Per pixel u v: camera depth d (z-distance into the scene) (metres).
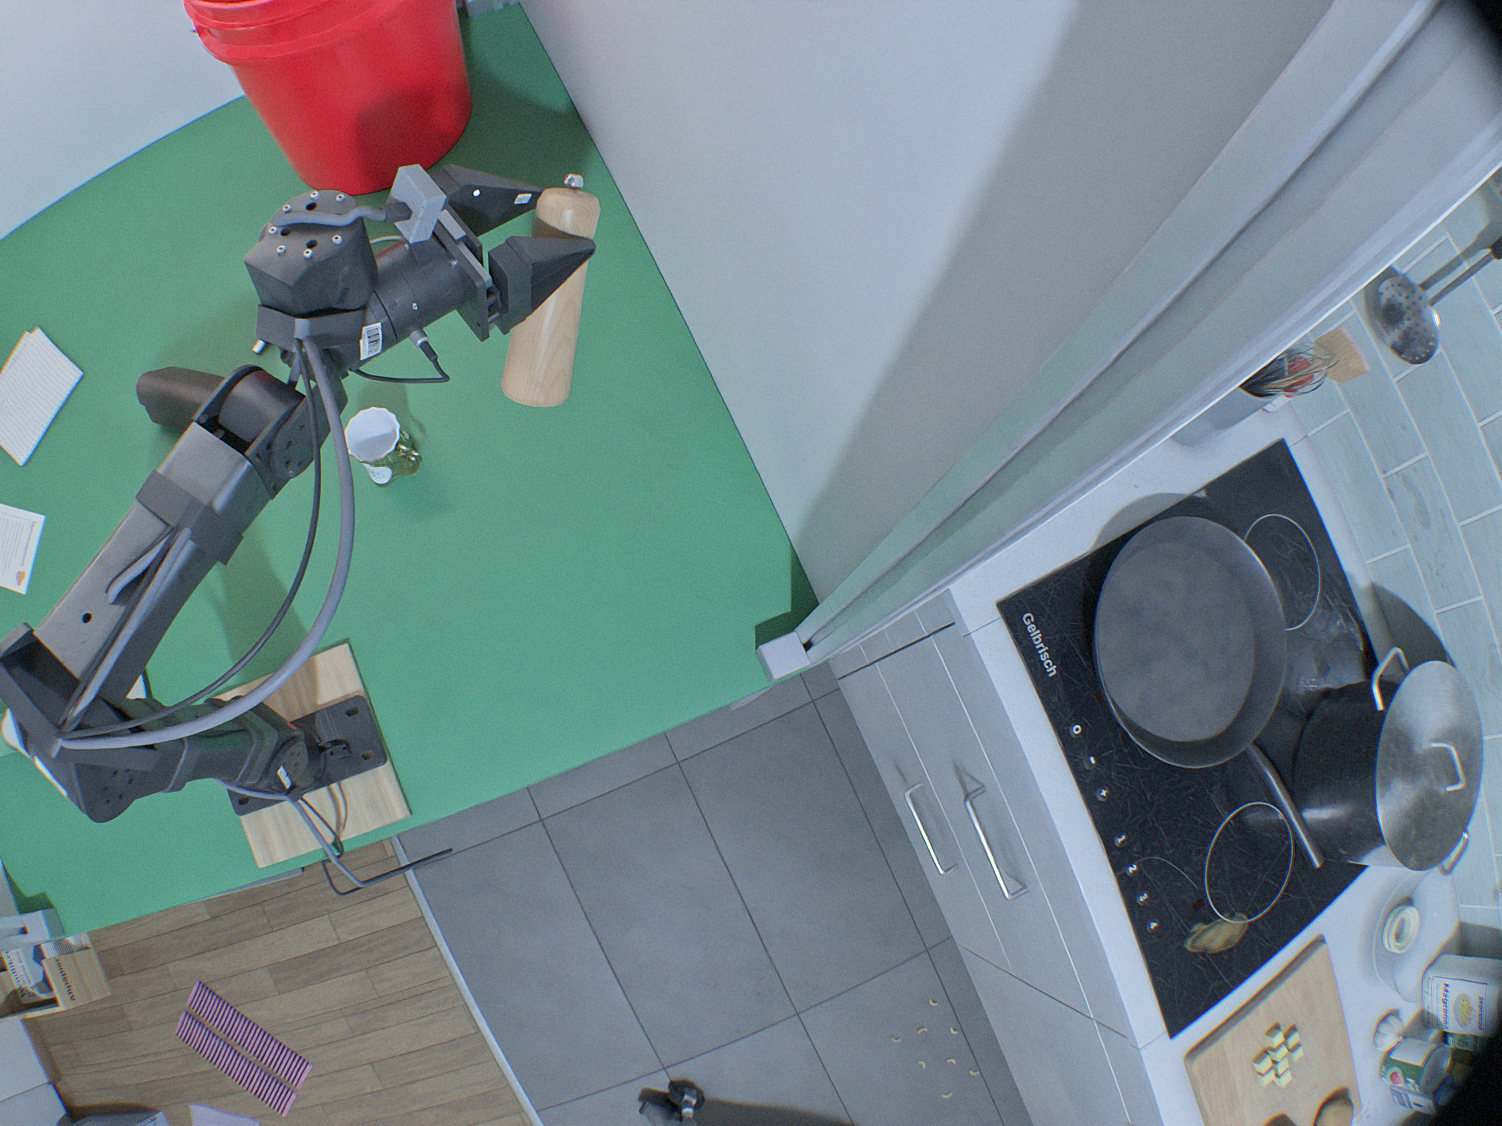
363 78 0.796
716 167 0.630
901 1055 1.554
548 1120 1.507
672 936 1.624
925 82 0.321
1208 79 0.181
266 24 0.663
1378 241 0.121
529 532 0.893
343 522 0.377
